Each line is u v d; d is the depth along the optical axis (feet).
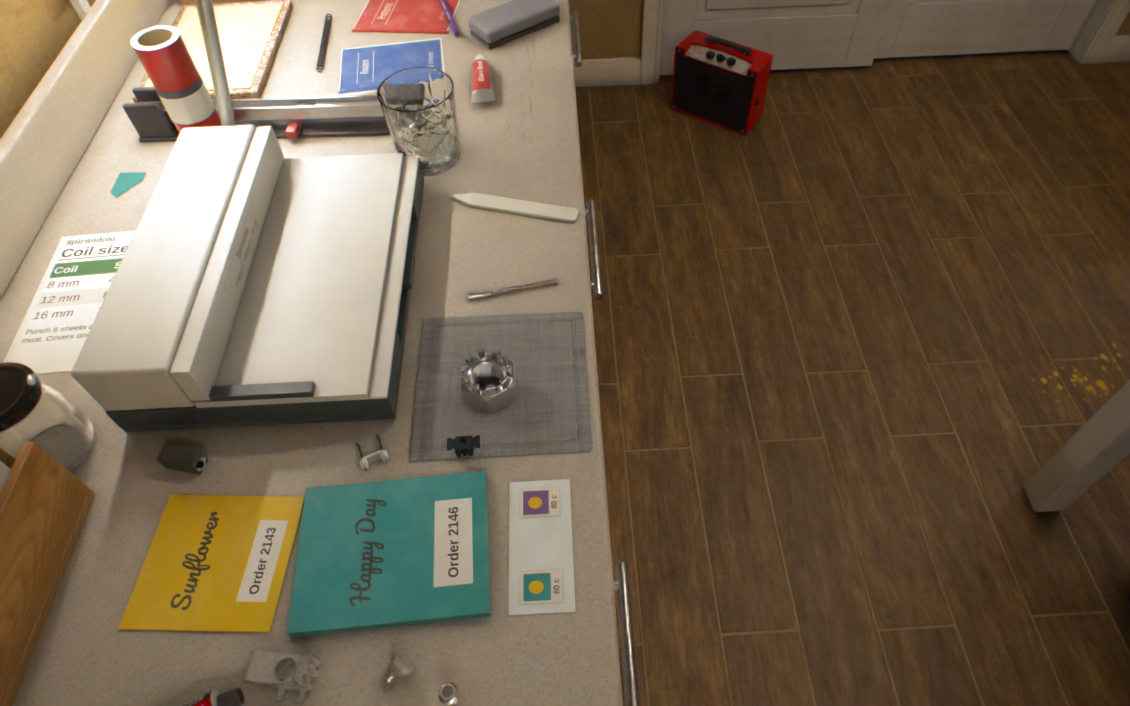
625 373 5.892
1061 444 5.408
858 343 6.022
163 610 1.816
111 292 2.064
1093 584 4.781
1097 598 4.727
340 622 1.766
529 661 1.730
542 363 2.250
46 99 2.734
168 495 2.014
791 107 7.973
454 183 2.772
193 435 2.128
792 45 8.108
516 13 3.332
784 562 4.927
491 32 3.260
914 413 5.601
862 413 5.613
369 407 2.074
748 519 5.117
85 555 1.914
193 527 1.948
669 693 4.448
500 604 1.814
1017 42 8.359
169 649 1.765
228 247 2.181
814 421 5.581
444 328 2.341
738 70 7.224
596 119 7.917
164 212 2.262
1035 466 5.305
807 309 6.249
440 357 2.272
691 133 7.734
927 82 8.200
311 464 2.062
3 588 1.686
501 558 1.885
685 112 7.921
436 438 2.100
